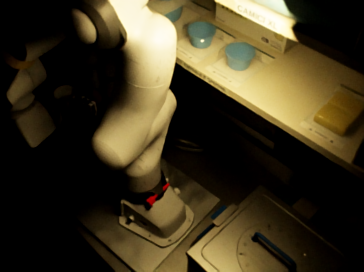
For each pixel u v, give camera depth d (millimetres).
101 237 1123
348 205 1126
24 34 773
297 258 961
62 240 1531
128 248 1102
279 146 1215
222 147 1359
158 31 697
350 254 972
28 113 1085
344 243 1132
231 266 949
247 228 1015
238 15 904
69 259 1666
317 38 602
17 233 2135
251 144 1281
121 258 1083
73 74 2986
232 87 807
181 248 1118
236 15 909
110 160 858
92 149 868
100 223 1152
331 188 1151
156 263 1075
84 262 1427
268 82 817
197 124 1427
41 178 1268
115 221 1156
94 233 1131
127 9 659
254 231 1007
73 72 3001
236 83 814
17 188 1356
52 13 725
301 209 1186
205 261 956
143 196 1059
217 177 1277
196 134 1339
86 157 1325
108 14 626
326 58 871
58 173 1281
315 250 977
